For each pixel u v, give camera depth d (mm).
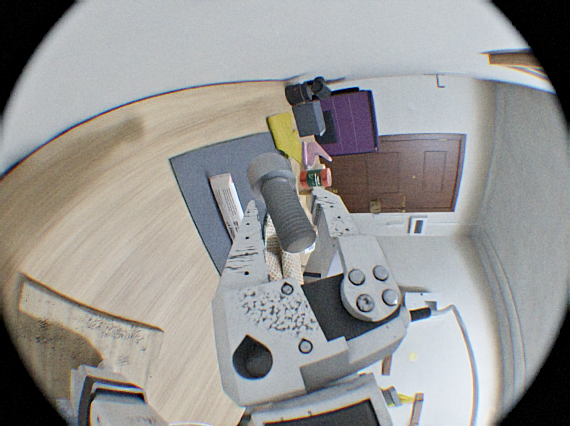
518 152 764
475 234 1728
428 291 1554
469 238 1782
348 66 476
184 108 221
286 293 60
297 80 627
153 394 143
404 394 887
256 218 100
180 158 221
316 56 283
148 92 162
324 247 98
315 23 127
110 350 109
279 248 449
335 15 110
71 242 104
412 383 934
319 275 1820
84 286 110
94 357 90
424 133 1455
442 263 1725
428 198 1841
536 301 459
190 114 232
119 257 151
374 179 2003
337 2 84
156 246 195
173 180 217
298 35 156
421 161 1643
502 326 798
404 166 1762
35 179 66
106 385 57
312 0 80
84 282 111
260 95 396
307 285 66
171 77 156
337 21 125
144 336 150
